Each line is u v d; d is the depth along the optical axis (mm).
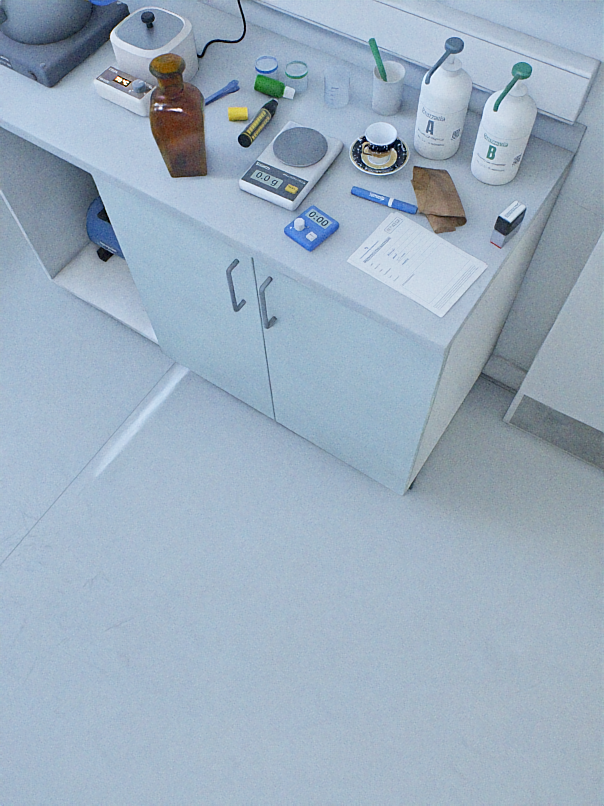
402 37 1369
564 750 1684
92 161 1419
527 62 1259
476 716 1725
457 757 1684
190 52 1471
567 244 1600
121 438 2116
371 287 1248
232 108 1442
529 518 1960
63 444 2113
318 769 1681
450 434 2089
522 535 1937
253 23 1614
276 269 1307
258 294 1464
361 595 1873
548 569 1891
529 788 1649
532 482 2010
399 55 1406
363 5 1365
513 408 2009
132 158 1420
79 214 2225
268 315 1512
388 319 1217
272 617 1853
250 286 1456
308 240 1280
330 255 1285
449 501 1990
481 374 2184
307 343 1508
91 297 2226
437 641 1812
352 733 1716
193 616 1860
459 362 1464
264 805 1649
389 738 1708
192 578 1909
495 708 1732
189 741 1718
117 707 1760
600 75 1252
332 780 1669
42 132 1464
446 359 1274
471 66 1331
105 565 1933
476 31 1274
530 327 1901
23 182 1963
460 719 1723
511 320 1925
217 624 1849
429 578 1889
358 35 1426
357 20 1399
